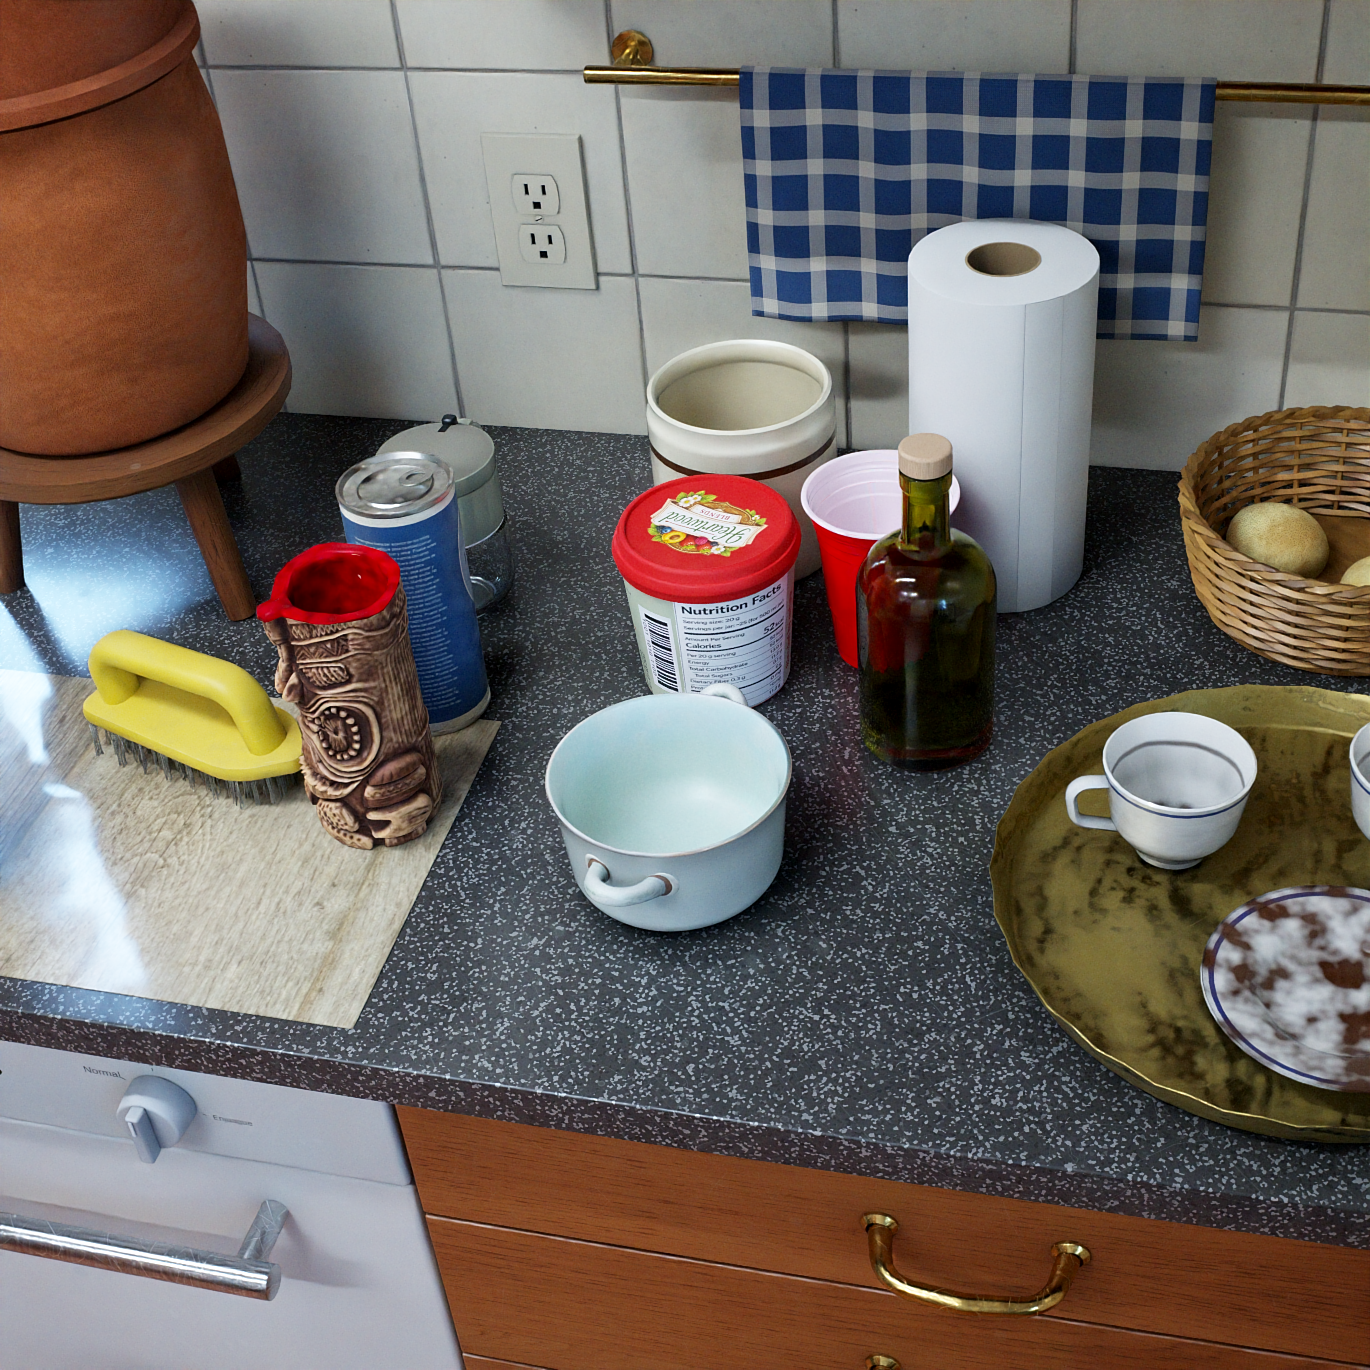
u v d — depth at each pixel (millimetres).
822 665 1262
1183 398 1368
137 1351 1363
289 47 1366
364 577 1119
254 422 1290
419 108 1371
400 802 1140
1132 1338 1054
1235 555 1187
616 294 1427
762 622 1193
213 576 1334
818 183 1277
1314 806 1125
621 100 1331
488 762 1215
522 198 1389
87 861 1172
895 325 1388
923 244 1216
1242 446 1308
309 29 1353
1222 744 1091
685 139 1337
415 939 1102
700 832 1141
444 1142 1095
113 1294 1319
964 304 1157
